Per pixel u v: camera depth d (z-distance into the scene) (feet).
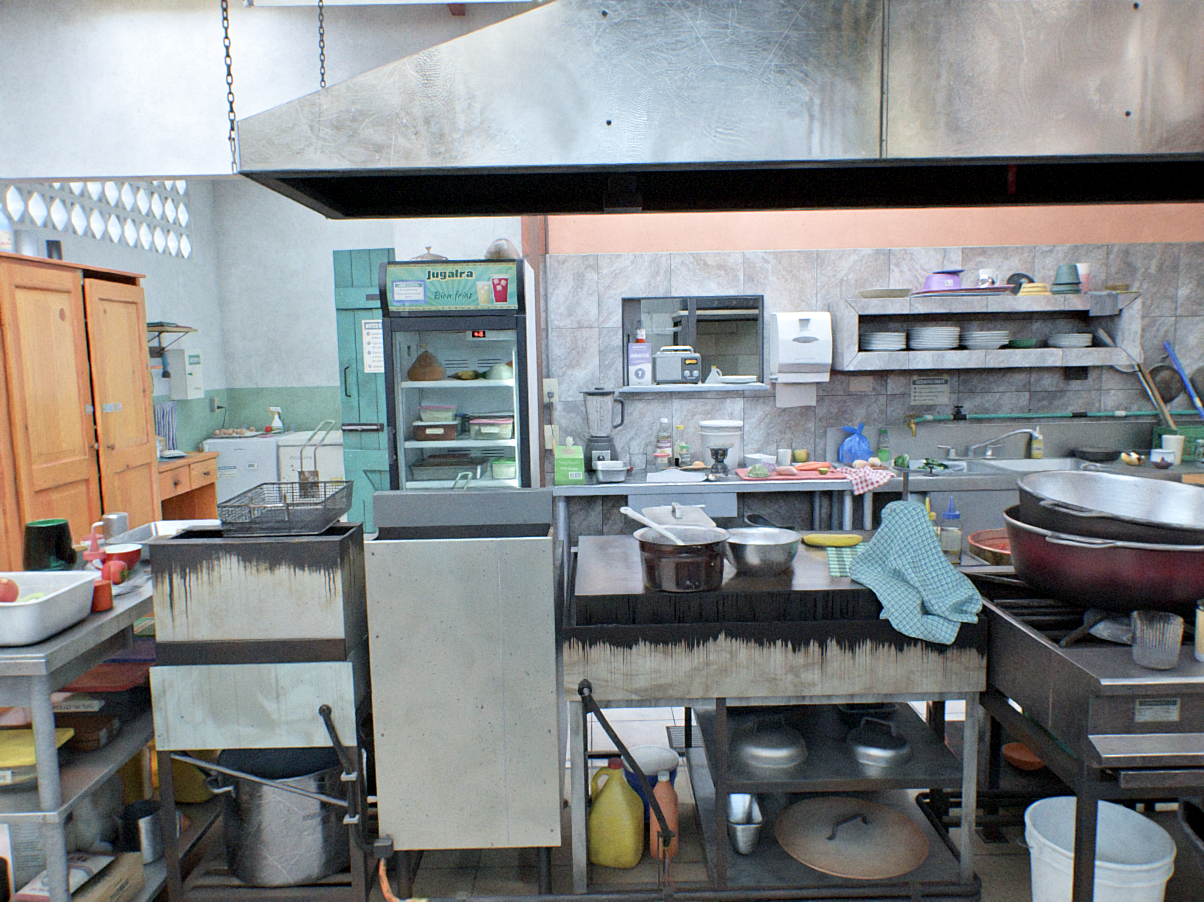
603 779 10.059
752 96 6.990
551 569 6.989
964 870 7.121
